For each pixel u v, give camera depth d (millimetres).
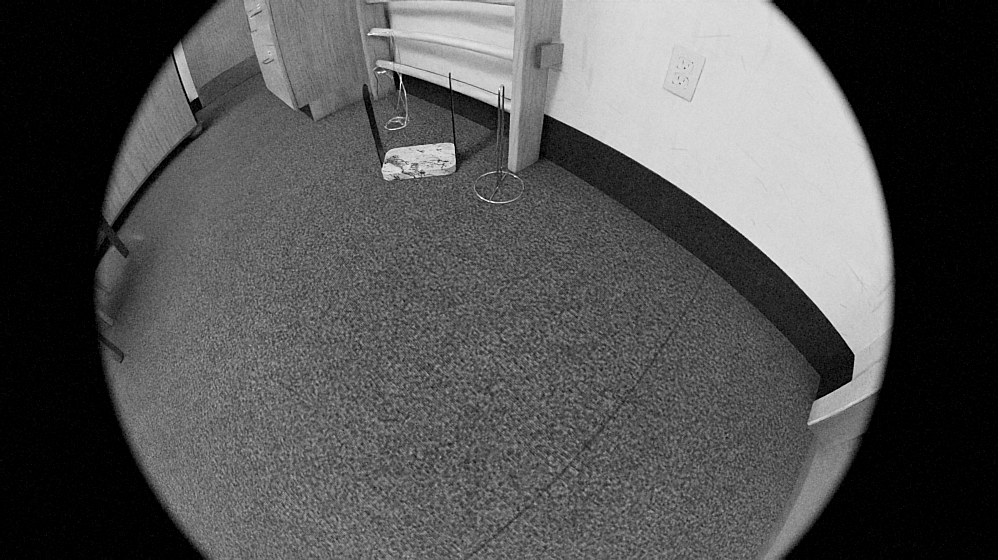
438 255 730
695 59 424
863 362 350
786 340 599
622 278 700
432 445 509
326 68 998
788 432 469
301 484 446
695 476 456
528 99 707
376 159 946
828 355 487
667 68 489
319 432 507
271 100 1405
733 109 439
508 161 879
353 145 1003
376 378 572
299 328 623
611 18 487
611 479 471
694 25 372
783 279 544
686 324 635
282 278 695
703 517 405
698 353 596
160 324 601
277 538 371
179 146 1317
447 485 471
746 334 615
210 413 493
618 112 658
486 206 818
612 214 811
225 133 1240
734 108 435
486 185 864
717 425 507
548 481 475
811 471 393
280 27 708
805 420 474
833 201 348
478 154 948
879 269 283
